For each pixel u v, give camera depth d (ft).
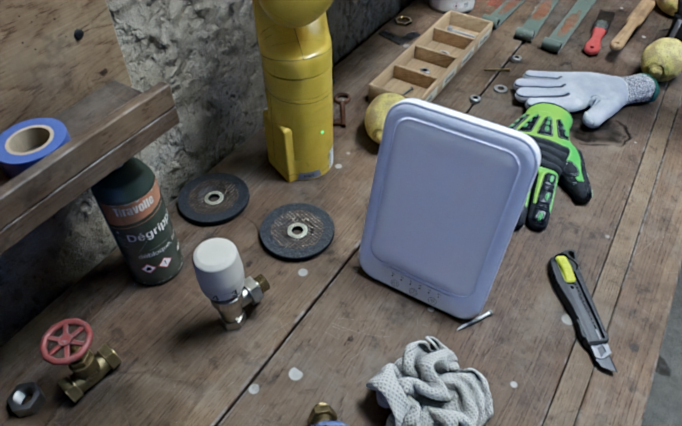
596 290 2.121
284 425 1.752
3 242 1.312
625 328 1.998
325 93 2.276
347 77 3.191
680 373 4.936
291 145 2.405
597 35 3.462
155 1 1.998
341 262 2.221
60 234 2.045
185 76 2.296
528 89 2.943
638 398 1.805
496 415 1.773
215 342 1.964
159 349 1.944
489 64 3.287
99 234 2.219
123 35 1.930
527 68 3.256
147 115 1.565
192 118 2.420
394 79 3.139
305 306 2.071
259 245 2.285
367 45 3.449
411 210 1.887
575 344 1.956
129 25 1.936
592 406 1.789
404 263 2.011
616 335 1.978
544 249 2.267
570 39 3.511
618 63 3.309
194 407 1.793
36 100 1.547
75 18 1.547
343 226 2.360
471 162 1.689
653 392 4.809
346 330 1.997
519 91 2.945
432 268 1.954
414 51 3.271
